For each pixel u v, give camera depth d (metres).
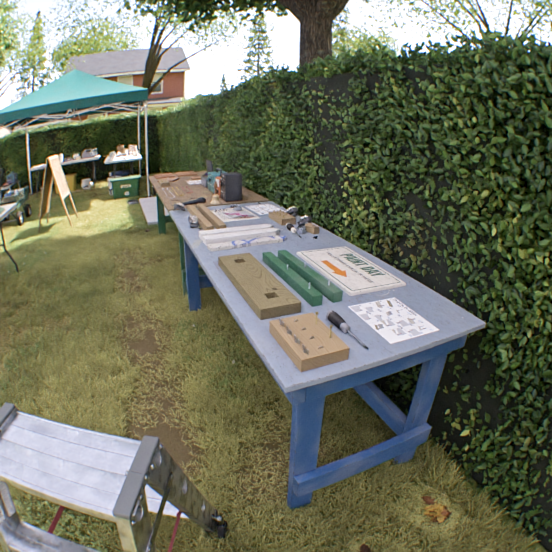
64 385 1.828
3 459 0.555
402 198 1.607
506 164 0.991
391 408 1.499
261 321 1.175
